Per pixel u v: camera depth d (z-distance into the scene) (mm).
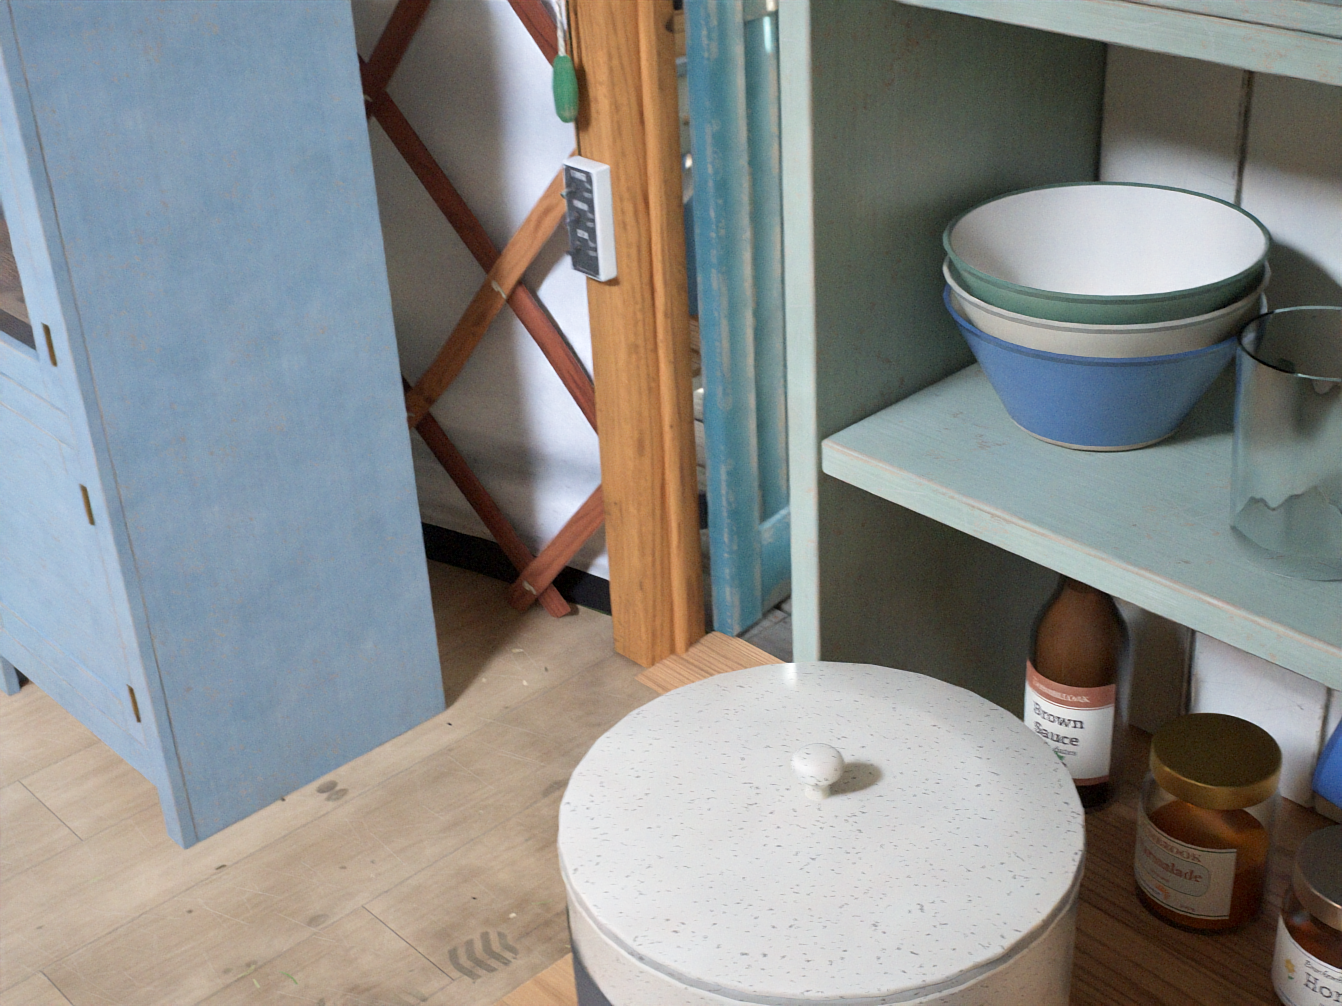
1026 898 736
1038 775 803
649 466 2585
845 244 864
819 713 845
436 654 2612
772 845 764
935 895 734
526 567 2855
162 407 2171
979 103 900
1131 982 934
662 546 2661
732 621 2760
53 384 2143
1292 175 902
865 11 821
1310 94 879
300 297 2255
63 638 2488
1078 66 946
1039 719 1031
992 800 784
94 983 2206
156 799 2515
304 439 2329
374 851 2395
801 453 909
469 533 2963
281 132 2160
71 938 2278
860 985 700
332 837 2424
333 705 2510
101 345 2090
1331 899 853
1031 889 740
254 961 2225
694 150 2423
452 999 2152
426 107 2615
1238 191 931
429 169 2601
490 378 2766
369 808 2474
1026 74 918
